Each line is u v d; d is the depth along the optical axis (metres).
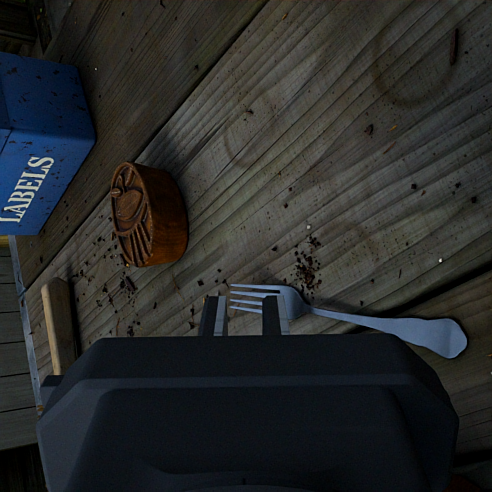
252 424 0.151
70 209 0.654
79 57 0.634
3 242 0.894
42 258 0.716
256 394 0.163
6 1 2.836
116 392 0.164
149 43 0.524
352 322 0.343
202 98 0.464
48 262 0.711
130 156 0.552
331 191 0.363
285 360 0.173
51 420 0.169
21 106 0.566
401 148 0.324
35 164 0.601
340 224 0.357
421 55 0.314
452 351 0.298
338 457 0.140
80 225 0.645
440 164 0.306
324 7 0.366
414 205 0.318
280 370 0.168
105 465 0.139
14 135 0.554
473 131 0.292
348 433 0.148
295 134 0.386
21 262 0.771
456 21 0.298
